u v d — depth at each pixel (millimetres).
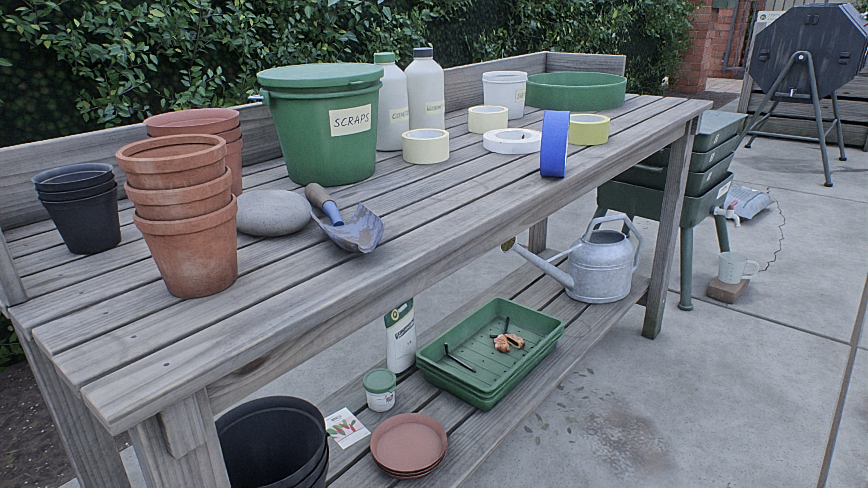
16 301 612
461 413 1309
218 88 2137
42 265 708
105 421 446
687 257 2042
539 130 1323
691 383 1686
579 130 1174
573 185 1100
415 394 1376
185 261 590
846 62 3065
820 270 2329
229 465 985
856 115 3923
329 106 894
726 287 2117
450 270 837
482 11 3289
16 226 829
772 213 2923
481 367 1414
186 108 1885
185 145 632
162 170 540
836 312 2028
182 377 489
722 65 7211
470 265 2461
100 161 895
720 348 1845
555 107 1535
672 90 6374
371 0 2727
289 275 664
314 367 1812
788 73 3272
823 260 2412
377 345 1916
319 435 978
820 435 1477
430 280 803
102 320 581
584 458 1427
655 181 2061
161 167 538
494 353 1468
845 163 3697
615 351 1846
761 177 3476
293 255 715
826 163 3250
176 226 565
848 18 3009
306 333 639
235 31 2069
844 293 2151
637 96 1724
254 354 539
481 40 3233
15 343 1770
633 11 4895
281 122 930
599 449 1454
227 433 980
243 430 1006
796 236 2650
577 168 1032
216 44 2130
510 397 1356
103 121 1786
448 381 1335
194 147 631
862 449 1429
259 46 2117
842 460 1398
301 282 658
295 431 1030
